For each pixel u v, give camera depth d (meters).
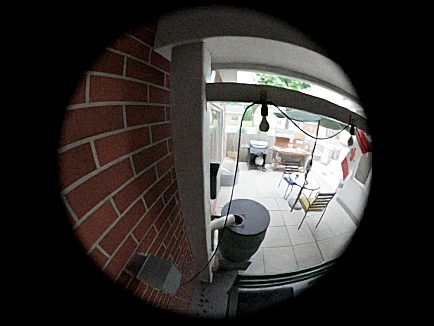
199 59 0.261
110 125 0.192
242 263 1.065
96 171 0.166
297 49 0.196
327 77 0.290
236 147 4.617
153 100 0.329
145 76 0.262
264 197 2.736
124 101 0.217
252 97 0.313
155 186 0.393
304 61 0.246
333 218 1.670
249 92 0.309
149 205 0.354
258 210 1.014
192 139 0.356
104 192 0.185
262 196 2.777
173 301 0.395
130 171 0.271
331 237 1.271
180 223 0.623
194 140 0.356
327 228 1.498
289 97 0.289
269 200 2.613
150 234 0.343
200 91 0.299
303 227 1.711
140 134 0.299
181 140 0.363
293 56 0.243
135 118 0.268
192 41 0.234
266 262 1.240
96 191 0.164
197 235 0.543
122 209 0.235
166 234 0.458
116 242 0.192
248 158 4.234
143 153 0.322
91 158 0.153
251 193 2.915
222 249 1.000
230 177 3.127
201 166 0.385
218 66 0.428
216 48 0.281
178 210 0.598
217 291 0.900
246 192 2.963
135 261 0.227
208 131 0.413
